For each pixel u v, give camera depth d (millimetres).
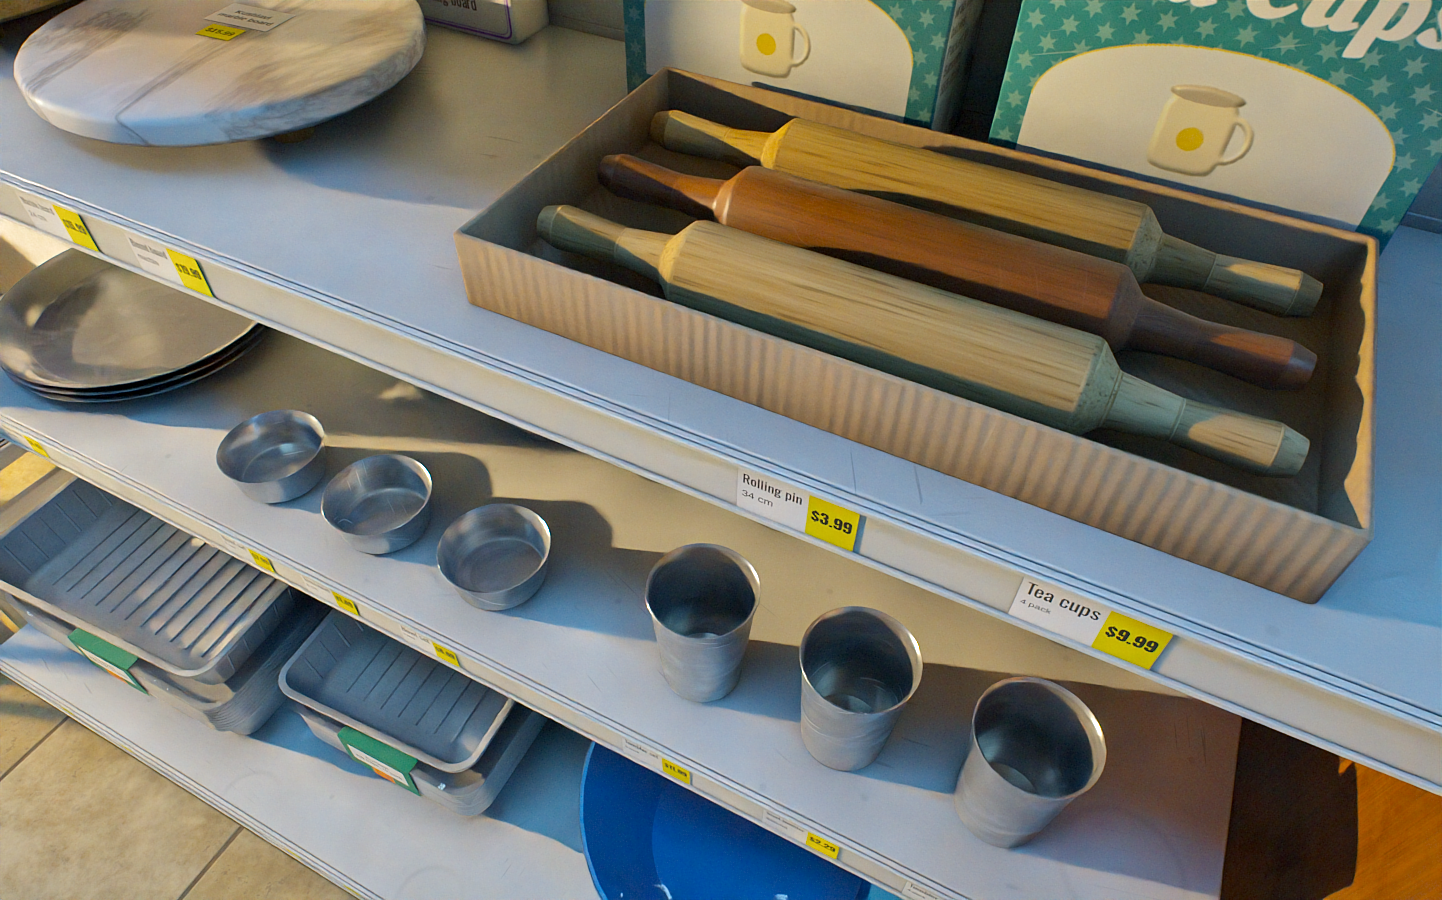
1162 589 334
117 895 1024
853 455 378
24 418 835
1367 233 441
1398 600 332
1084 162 480
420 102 586
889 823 593
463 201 507
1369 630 323
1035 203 429
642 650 678
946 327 364
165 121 494
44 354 867
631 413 394
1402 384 413
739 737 632
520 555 734
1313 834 573
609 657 674
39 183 514
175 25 576
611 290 391
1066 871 574
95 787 1108
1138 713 648
